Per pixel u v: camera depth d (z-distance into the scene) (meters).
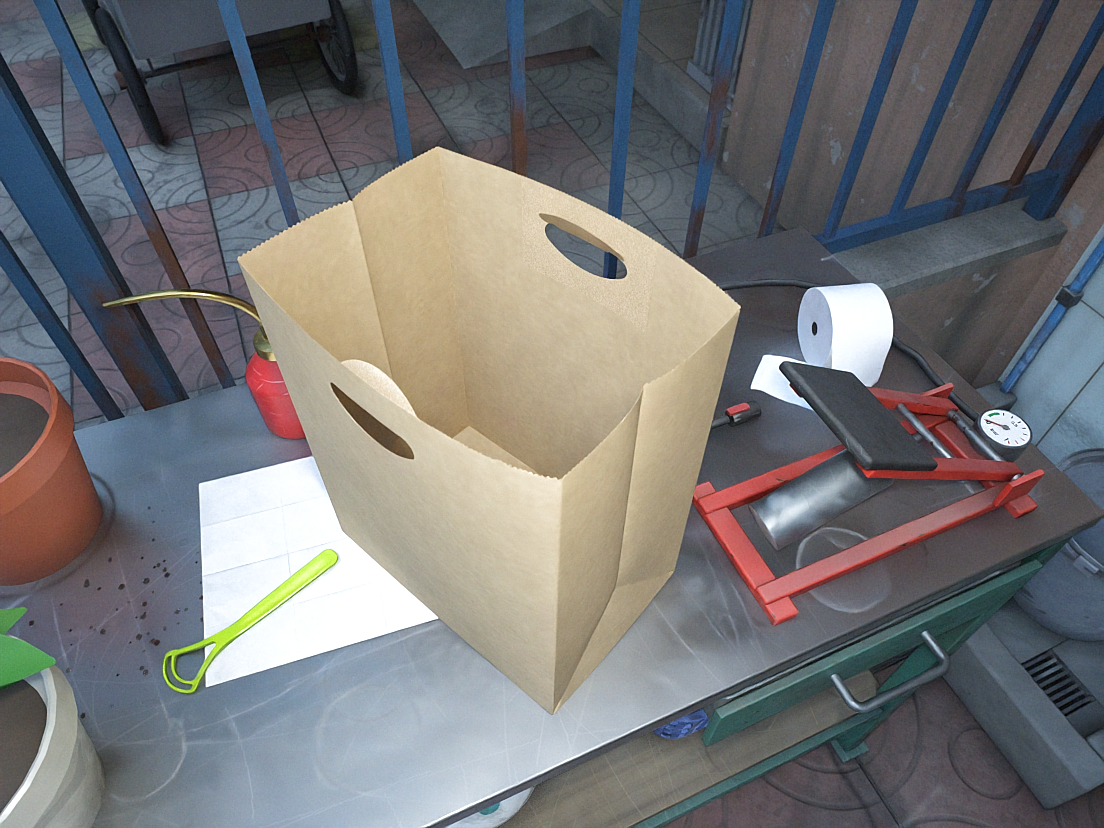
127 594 0.664
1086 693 1.322
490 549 0.437
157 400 0.907
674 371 0.405
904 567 0.689
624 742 0.602
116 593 0.665
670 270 0.477
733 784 1.069
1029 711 1.208
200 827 0.547
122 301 0.639
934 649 0.735
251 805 0.557
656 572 0.639
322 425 0.519
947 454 0.656
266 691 0.611
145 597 0.663
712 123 0.968
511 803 0.942
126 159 0.714
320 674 0.620
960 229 1.419
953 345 1.586
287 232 0.484
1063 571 1.283
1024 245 1.406
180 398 0.923
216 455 0.763
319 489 0.736
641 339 0.539
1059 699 1.347
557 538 0.397
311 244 0.504
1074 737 1.183
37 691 0.509
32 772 0.448
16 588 0.667
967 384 0.836
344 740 0.587
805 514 0.655
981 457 0.756
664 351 0.525
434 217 0.581
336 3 2.431
